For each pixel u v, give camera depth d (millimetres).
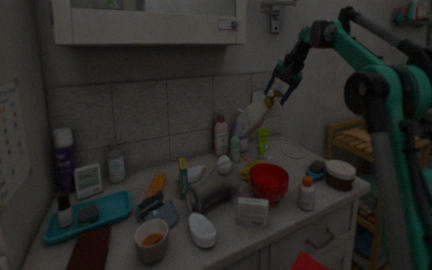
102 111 721
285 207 592
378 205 998
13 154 442
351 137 1192
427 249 177
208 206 601
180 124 853
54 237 469
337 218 686
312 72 1160
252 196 641
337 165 691
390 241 168
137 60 757
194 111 873
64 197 510
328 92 1243
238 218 534
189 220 510
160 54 790
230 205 604
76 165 706
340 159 1390
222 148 886
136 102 767
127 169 784
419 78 219
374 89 194
